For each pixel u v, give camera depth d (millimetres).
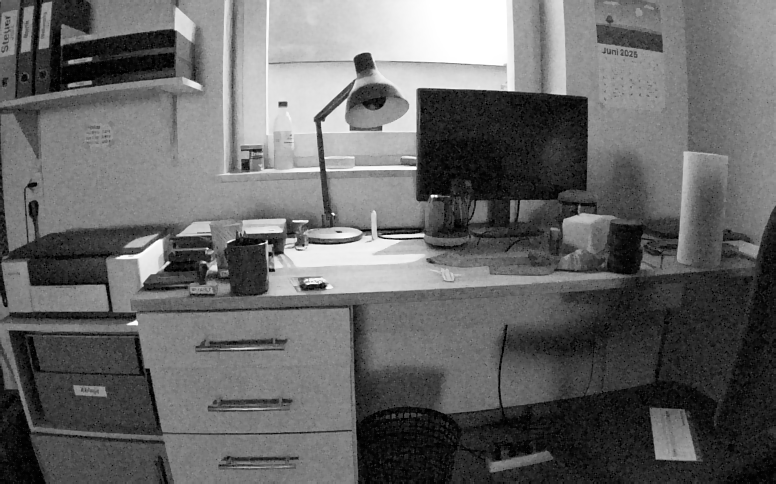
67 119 1483
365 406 1827
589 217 1341
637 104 1728
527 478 1547
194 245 1312
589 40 1657
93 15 1421
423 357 1815
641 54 1690
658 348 1959
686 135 1781
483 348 1840
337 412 1096
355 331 1635
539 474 1562
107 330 1161
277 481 1116
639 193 1801
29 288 1156
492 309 1681
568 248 1310
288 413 1082
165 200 1589
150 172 1563
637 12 1655
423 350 1810
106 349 1246
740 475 757
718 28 1496
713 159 1099
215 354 1003
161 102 1387
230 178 1575
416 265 1226
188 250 1216
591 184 1767
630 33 1669
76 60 1199
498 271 1157
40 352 1221
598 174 1763
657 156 1781
